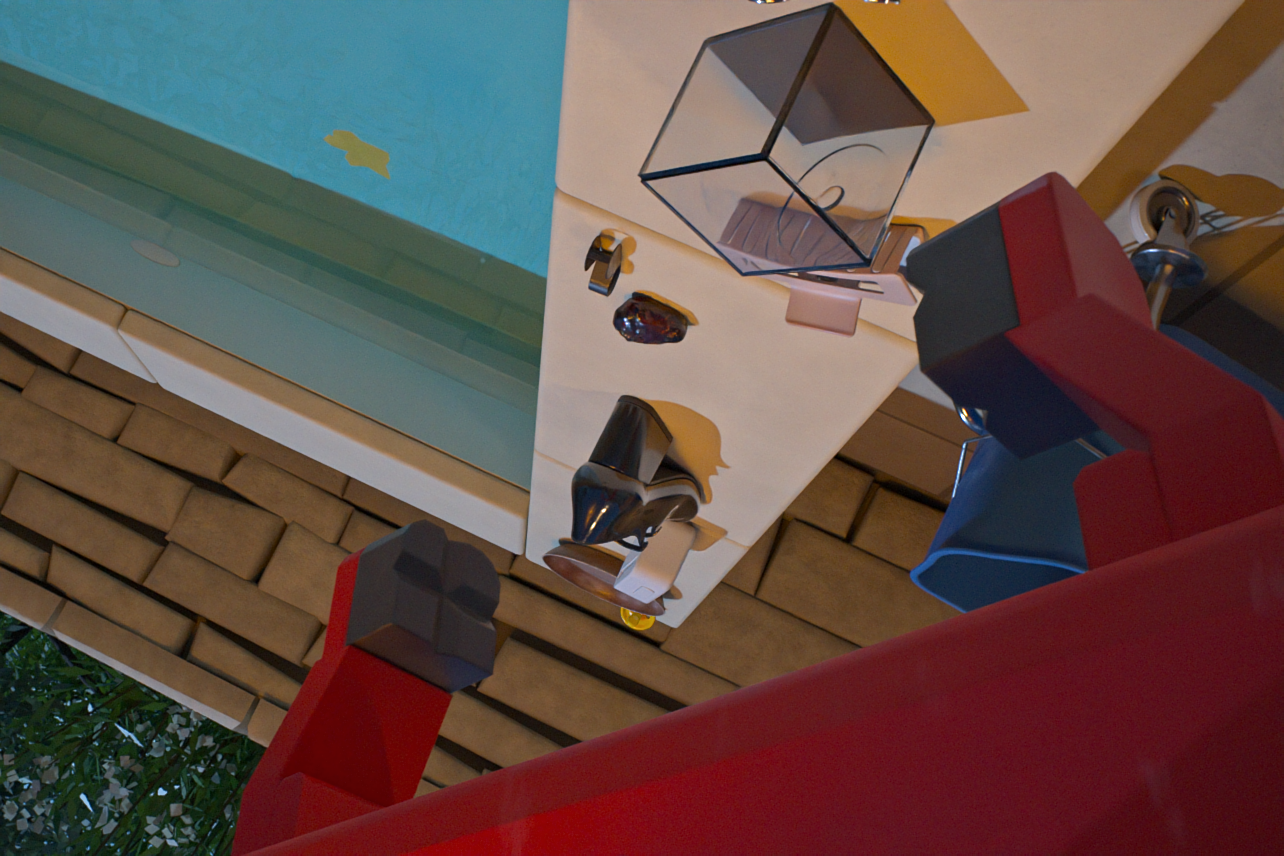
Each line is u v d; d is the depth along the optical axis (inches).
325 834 5.54
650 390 41.64
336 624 6.89
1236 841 2.83
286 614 96.50
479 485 68.54
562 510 61.91
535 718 95.86
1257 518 3.16
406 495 76.32
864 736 3.66
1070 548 51.84
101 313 71.78
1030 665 3.38
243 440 99.64
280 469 99.30
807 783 3.74
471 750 94.38
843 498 96.43
